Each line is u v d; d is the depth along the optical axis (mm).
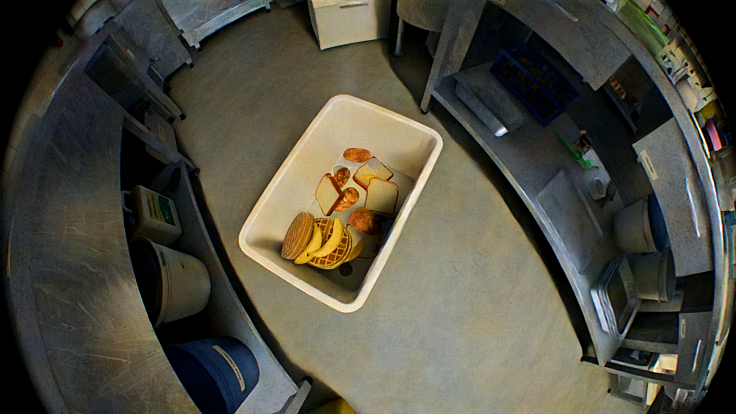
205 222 930
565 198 759
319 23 929
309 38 1182
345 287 883
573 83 1200
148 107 750
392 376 816
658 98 194
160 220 618
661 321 423
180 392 243
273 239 775
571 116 1106
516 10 305
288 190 710
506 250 919
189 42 1049
